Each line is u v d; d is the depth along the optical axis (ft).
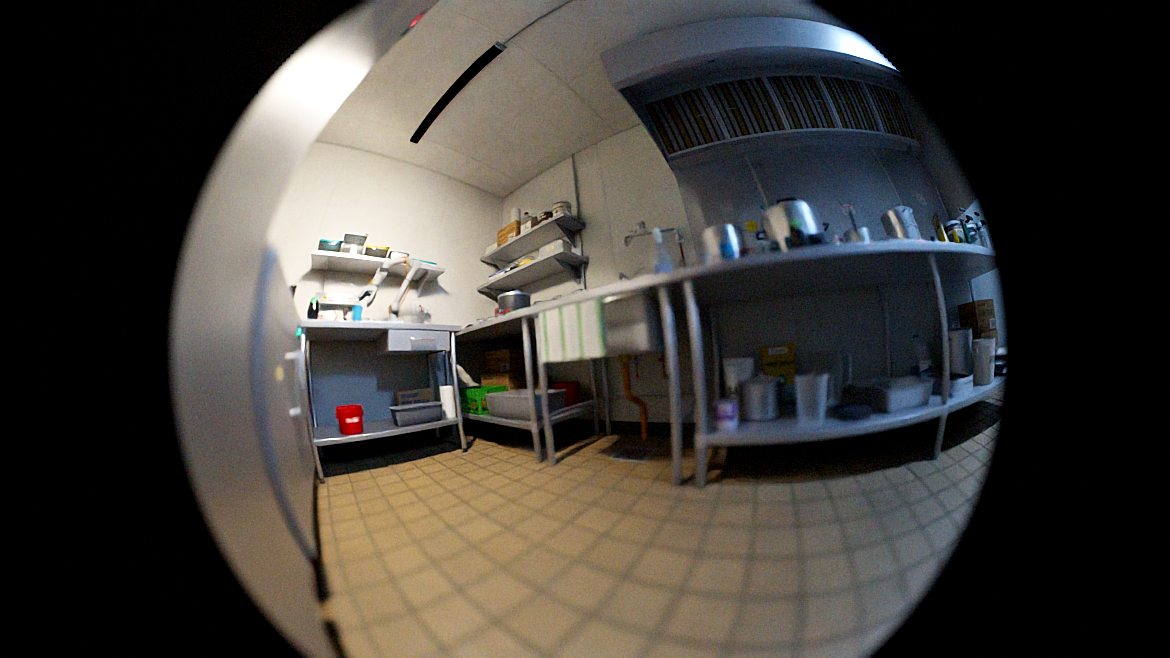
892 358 2.647
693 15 1.508
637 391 6.074
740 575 1.293
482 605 1.225
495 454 5.206
